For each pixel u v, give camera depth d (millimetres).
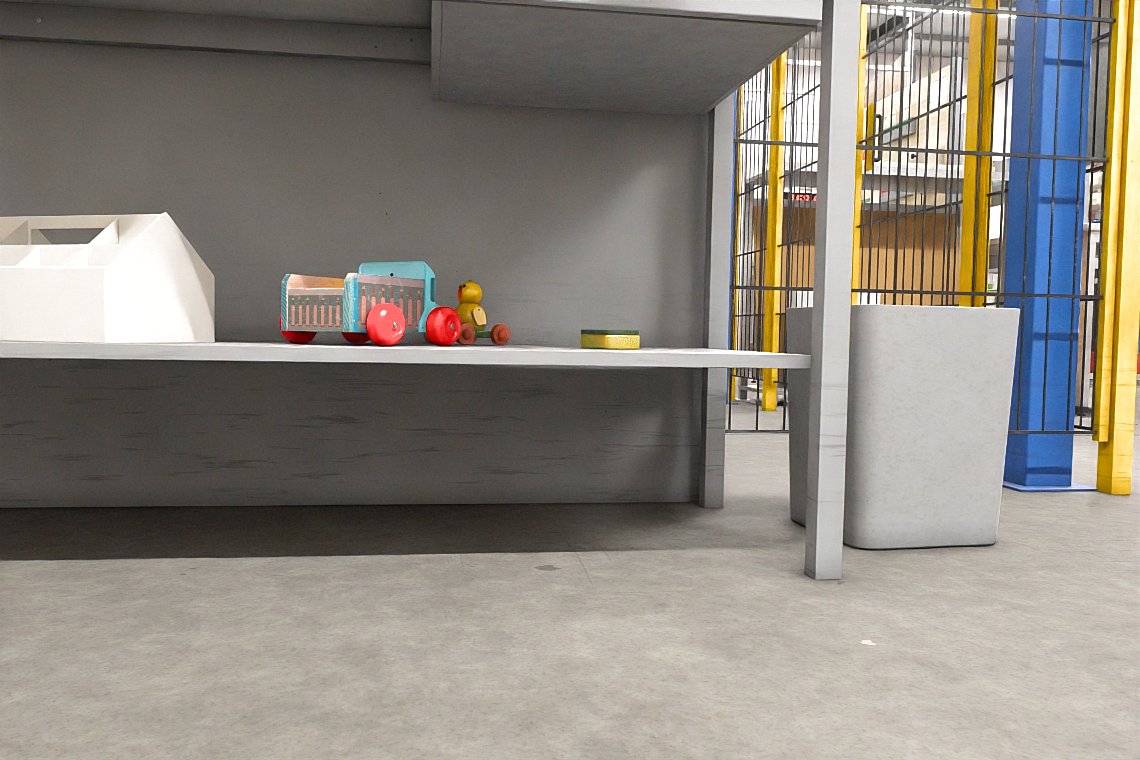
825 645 1056
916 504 1540
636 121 1891
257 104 1781
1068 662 1015
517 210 1864
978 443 1557
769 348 4344
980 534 1574
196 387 1791
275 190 1794
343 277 1821
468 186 1848
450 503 1875
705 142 1914
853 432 1534
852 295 3508
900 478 1529
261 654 993
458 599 1210
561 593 1247
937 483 1546
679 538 1597
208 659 975
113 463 1776
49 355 1210
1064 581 1359
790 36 1359
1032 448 2203
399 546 1499
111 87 1741
